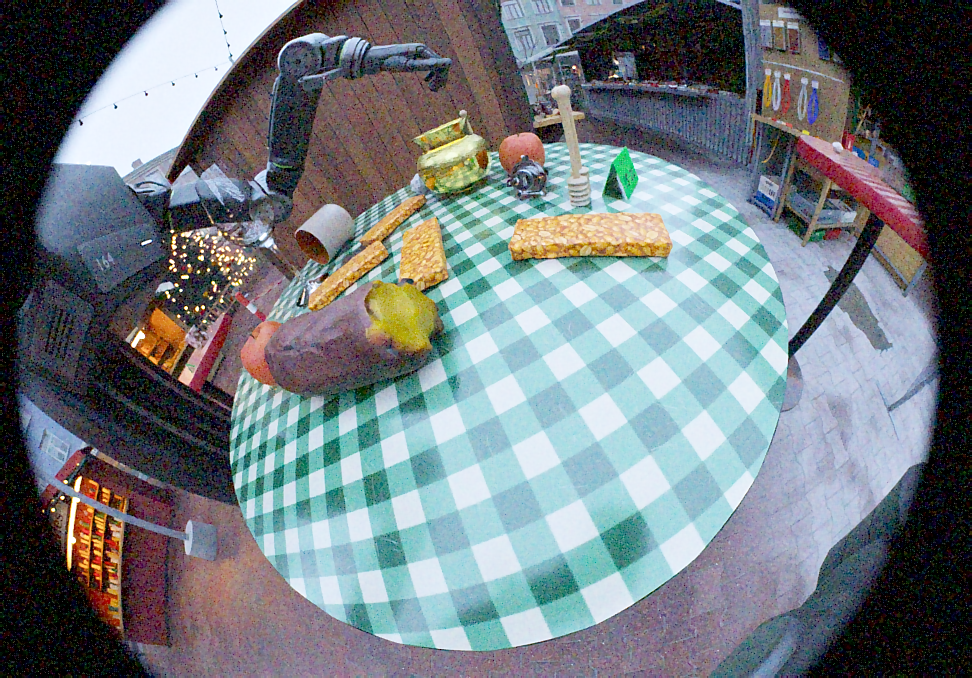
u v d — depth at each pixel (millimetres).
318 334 127
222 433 303
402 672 549
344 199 1399
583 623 55
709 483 67
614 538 72
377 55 171
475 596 74
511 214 233
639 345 113
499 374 134
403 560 92
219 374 3593
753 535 460
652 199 178
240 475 164
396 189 1394
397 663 586
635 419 95
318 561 99
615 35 2135
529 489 96
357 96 876
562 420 108
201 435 255
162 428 181
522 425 114
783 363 71
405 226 319
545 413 113
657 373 102
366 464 129
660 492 75
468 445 117
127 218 98
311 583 91
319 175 1227
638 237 136
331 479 131
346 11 439
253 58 466
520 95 935
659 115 2783
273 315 355
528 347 137
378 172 1284
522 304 157
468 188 322
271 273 6414
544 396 118
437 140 253
